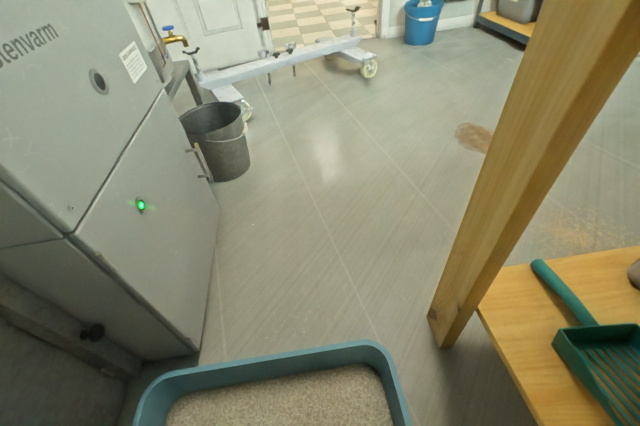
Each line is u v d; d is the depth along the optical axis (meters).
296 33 2.912
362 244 1.012
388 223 1.067
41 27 0.432
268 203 1.204
